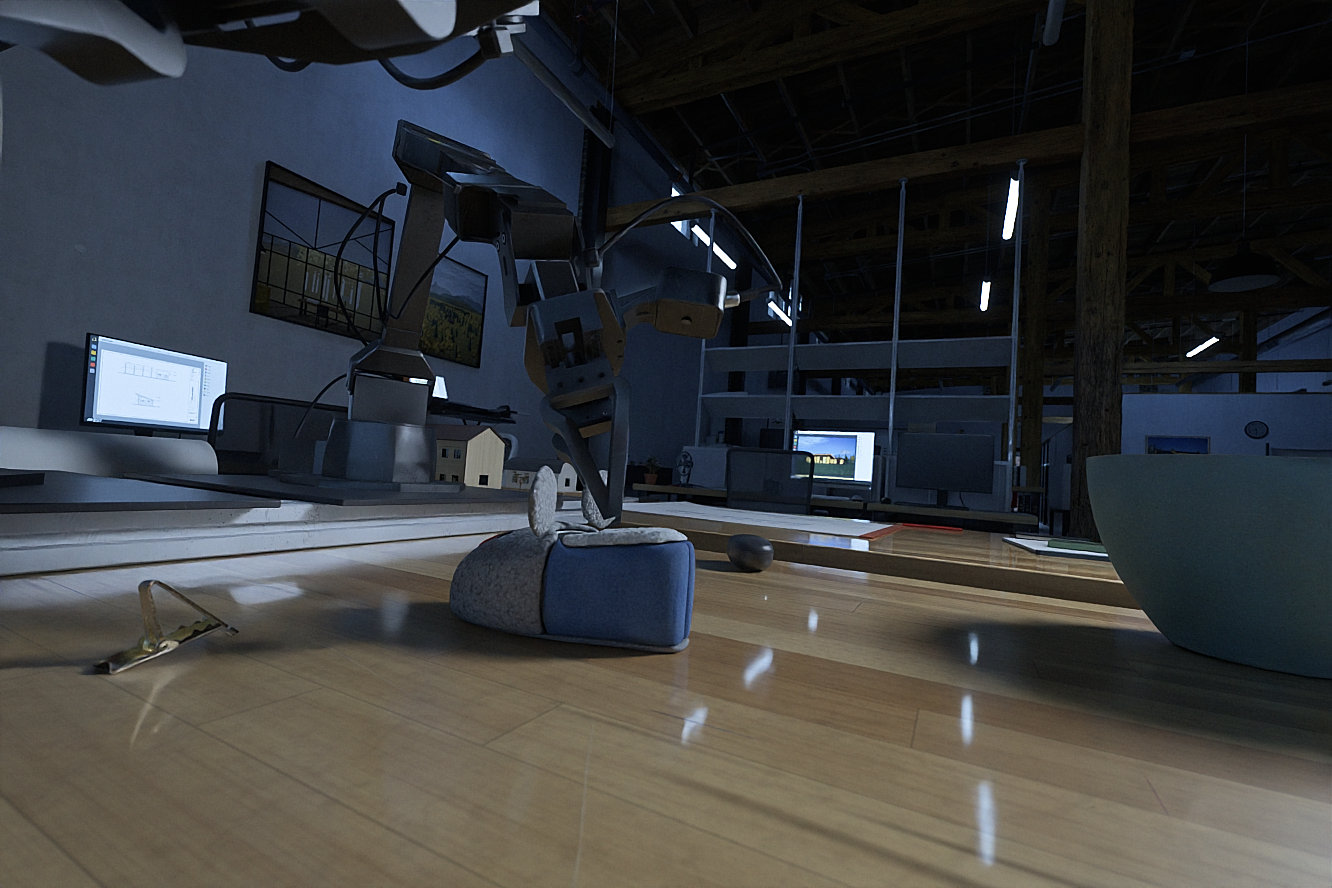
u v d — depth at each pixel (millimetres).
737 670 269
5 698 189
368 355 715
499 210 396
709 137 7618
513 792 156
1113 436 3852
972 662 309
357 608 328
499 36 227
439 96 4416
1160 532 348
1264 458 307
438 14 123
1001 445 15559
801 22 5273
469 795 153
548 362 333
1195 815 170
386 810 144
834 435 4260
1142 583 371
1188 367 10636
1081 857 145
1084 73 4282
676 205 5702
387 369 733
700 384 5416
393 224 4074
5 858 119
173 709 190
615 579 284
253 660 238
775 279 412
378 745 176
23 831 127
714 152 7814
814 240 10399
